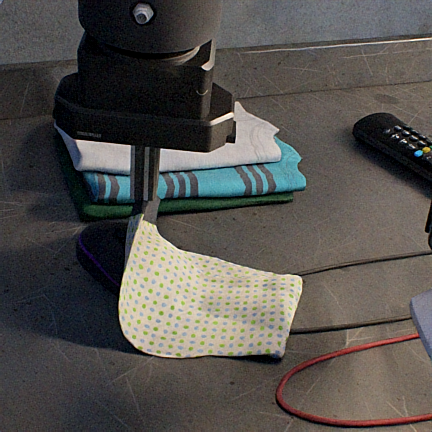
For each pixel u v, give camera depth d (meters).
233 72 0.871
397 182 0.734
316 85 0.913
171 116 0.468
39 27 0.798
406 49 0.920
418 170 0.735
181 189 0.659
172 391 0.491
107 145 0.726
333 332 0.545
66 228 0.648
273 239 0.644
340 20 0.895
